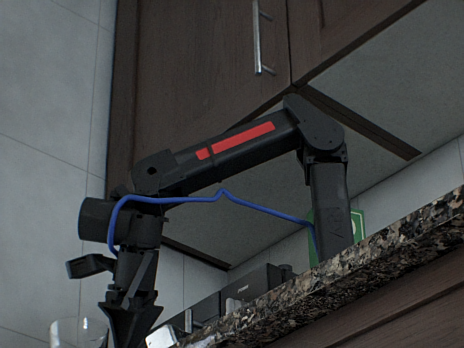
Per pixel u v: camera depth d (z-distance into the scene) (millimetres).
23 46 2132
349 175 2007
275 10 1879
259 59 1789
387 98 1811
